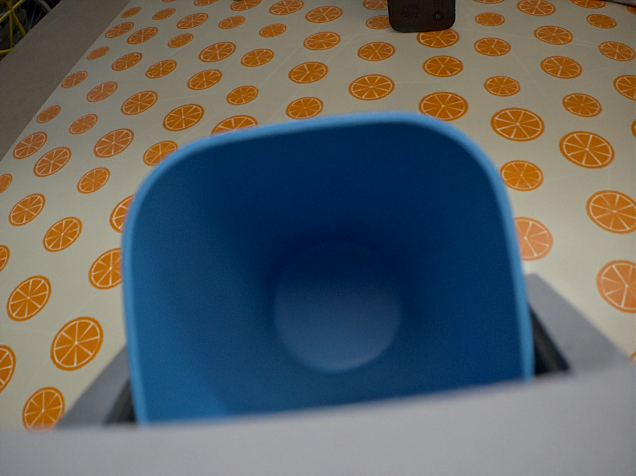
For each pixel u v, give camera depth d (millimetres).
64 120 483
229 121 424
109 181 402
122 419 74
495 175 76
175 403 88
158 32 573
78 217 380
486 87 396
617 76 382
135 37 578
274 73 461
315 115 408
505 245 76
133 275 80
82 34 631
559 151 337
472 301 96
